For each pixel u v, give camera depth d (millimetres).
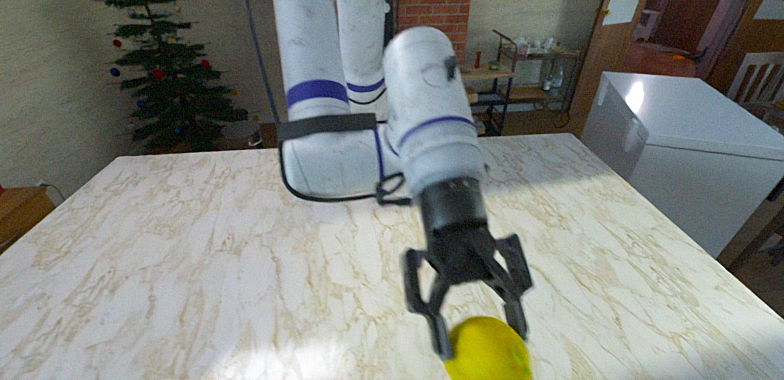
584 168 1140
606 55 3402
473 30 3275
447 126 340
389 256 818
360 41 854
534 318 677
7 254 832
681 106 1682
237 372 594
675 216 1617
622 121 1760
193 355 620
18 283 759
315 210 965
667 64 5324
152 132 2661
